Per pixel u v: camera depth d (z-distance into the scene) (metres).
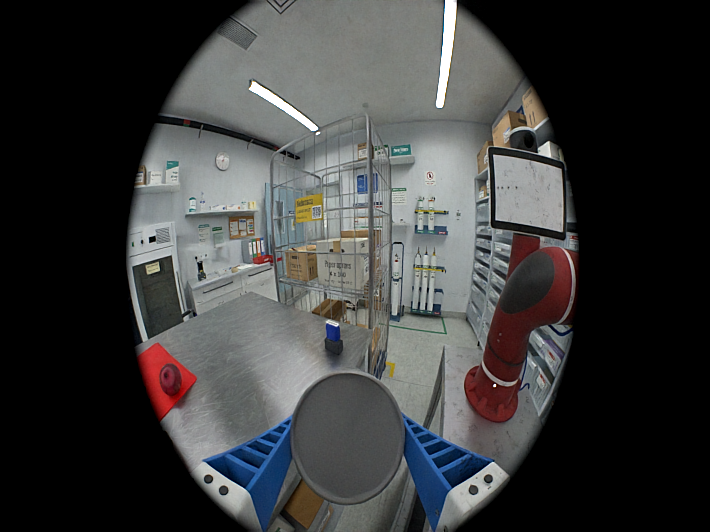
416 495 0.405
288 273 1.099
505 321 0.230
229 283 1.533
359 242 0.813
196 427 0.155
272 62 0.937
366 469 0.070
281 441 0.063
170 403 0.153
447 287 2.333
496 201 0.242
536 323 0.158
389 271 1.391
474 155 1.769
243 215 2.182
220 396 0.252
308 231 5.675
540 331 0.633
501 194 0.231
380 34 0.793
